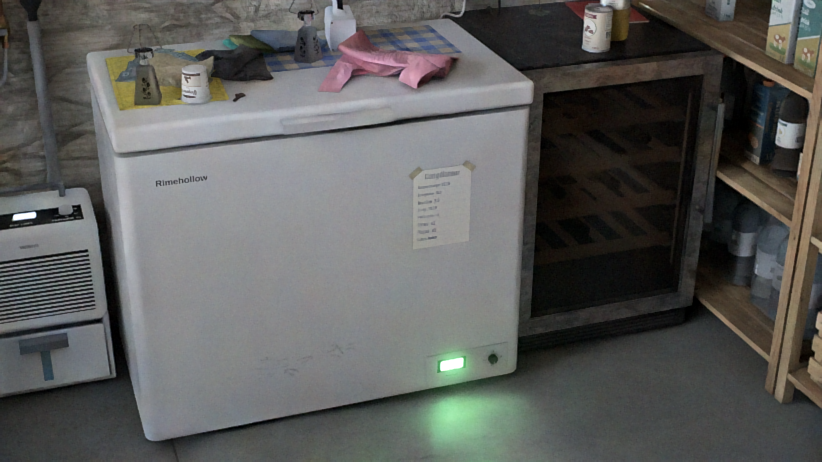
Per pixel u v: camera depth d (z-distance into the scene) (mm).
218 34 3265
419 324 3068
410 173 2871
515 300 3139
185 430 2968
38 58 3070
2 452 2964
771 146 3325
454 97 2819
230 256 2805
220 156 2690
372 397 3117
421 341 3093
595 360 3356
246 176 2732
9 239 2946
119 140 2592
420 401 3172
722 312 3401
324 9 3335
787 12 3020
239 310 2875
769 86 3263
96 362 3165
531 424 3082
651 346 3424
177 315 2825
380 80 2873
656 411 3137
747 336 3285
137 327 2813
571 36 3232
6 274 2977
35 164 3249
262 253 2830
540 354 3383
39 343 3052
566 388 3230
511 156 2946
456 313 3092
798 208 2977
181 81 2786
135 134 2599
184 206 2713
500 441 3016
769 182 3232
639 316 3435
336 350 3017
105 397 3180
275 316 2915
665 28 3304
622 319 3419
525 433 3047
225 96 2757
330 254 2893
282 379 3000
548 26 3314
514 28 3296
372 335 3034
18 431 3043
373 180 2846
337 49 3062
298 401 3044
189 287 2804
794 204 3107
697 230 3336
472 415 3116
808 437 3038
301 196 2800
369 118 2731
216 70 2885
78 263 3029
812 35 2941
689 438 3032
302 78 2883
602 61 3070
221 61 2878
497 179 2960
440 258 3003
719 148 3165
